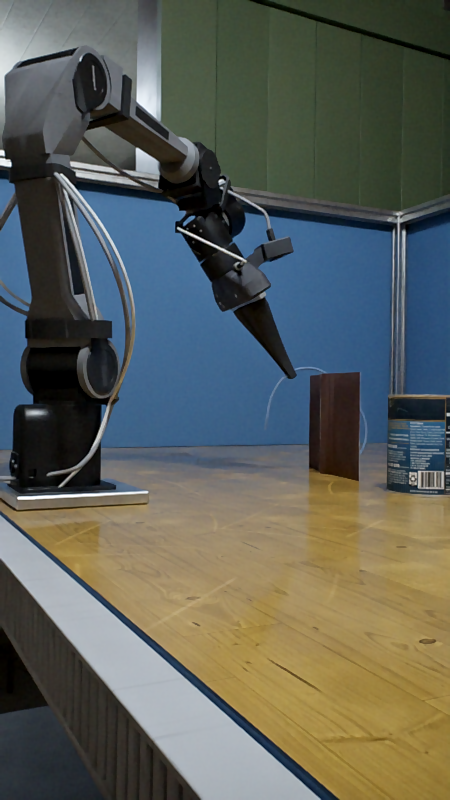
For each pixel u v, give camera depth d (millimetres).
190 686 286
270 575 452
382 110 1981
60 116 709
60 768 1230
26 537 584
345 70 1924
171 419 1600
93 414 758
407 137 2021
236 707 260
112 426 1543
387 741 236
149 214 1578
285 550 527
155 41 1767
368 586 429
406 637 339
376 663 305
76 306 735
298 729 244
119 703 274
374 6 1944
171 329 1600
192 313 1622
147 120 862
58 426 743
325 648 322
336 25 1911
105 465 1151
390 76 1993
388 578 449
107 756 289
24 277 1465
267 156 1816
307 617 367
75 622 364
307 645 326
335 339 1785
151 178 1549
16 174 717
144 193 1574
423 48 2029
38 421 735
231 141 1769
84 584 433
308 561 492
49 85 710
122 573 452
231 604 388
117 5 2812
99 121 813
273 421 1711
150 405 1579
